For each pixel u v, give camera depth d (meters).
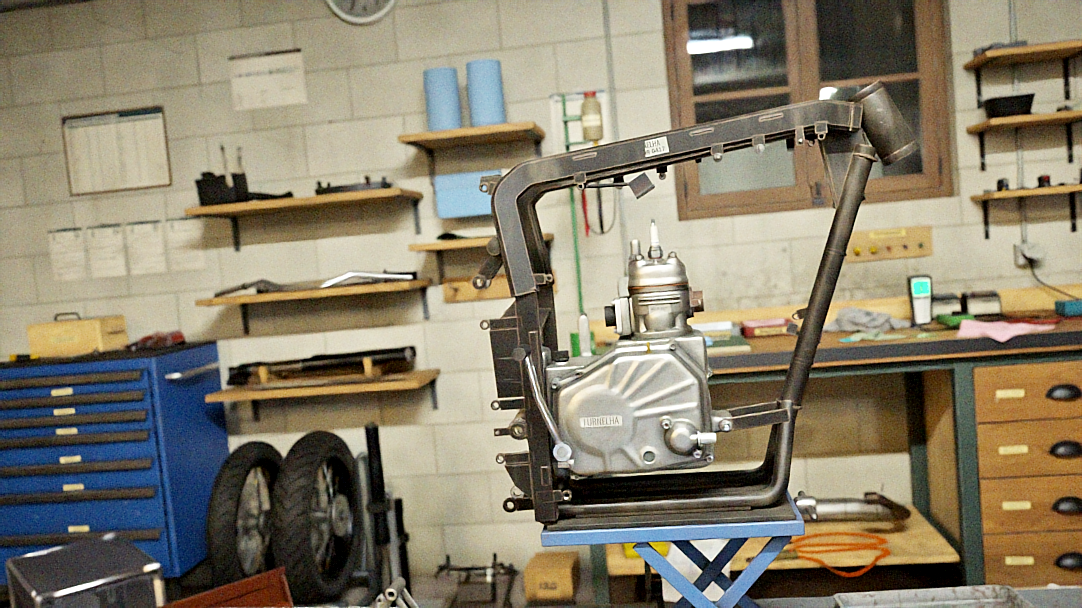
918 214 3.248
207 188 3.332
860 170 1.332
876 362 2.678
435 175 3.455
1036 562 2.700
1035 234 3.204
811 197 3.358
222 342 3.619
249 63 3.511
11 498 3.204
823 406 3.342
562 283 3.429
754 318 3.329
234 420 3.638
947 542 2.953
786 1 3.316
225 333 3.614
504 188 1.317
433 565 3.579
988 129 3.103
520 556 3.532
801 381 1.367
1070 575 2.691
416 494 3.566
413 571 3.592
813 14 3.308
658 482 1.475
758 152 1.297
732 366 2.726
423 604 3.276
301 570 2.981
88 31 3.589
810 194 3.358
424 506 3.565
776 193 3.373
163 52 3.557
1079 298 2.951
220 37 3.523
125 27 3.569
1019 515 2.696
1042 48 2.932
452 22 3.406
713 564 1.501
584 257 3.411
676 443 1.267
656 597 1.596
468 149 3.435
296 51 3.484
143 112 3.582
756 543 3.044
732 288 3.351
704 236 3.349
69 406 3.177
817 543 2.981
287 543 2.956
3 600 3.639
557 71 3.370
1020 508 2.694
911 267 3.265
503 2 3.376
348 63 3.468
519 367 1.327
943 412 3.005
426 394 3.529
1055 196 3.186
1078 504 2.652
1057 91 3.159
